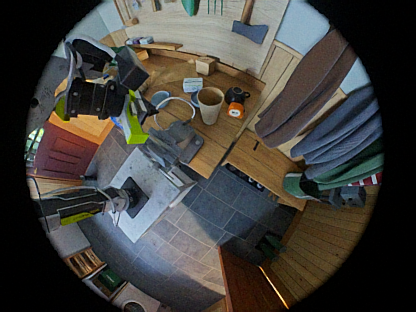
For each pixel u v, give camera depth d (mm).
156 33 442
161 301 651
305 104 286
